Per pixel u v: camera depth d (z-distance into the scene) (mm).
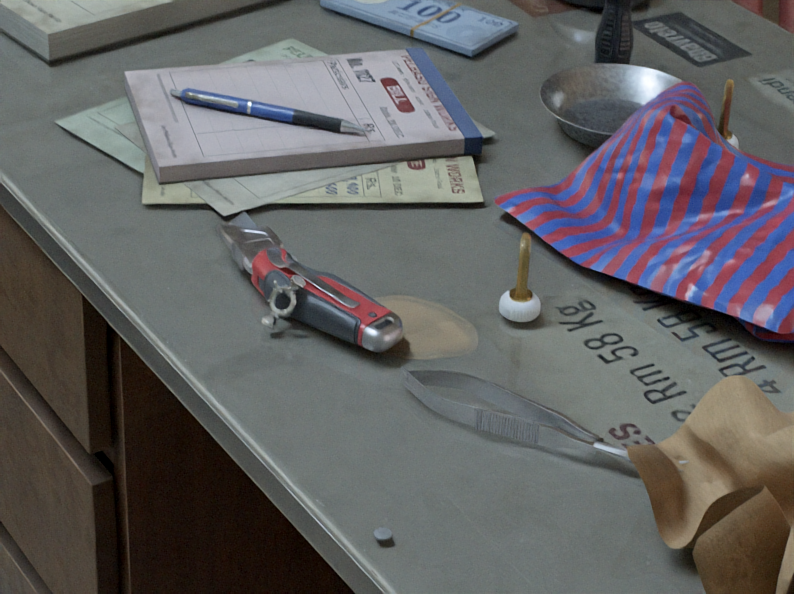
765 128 1308
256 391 1011
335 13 1446
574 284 1119
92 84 1322
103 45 1365
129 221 1161
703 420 940
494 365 1042
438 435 984
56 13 1359
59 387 1228
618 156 1175
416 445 976
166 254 1129
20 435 1330
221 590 1322
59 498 1291
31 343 1254
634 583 890
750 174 1125
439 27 1405
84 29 1348
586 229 1159
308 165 1213
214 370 1026
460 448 975
